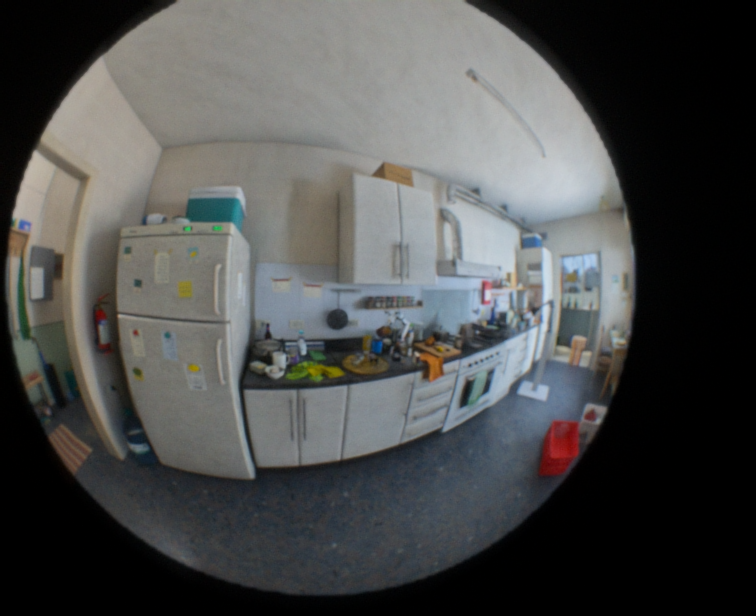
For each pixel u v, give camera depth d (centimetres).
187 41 30.3
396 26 33.6
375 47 52.7
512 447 70.2
